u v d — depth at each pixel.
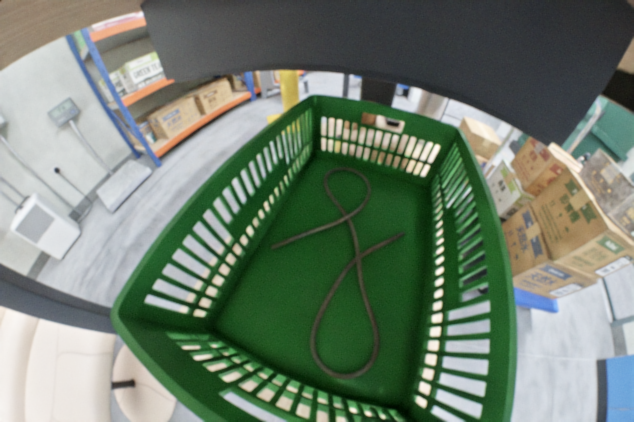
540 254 0.351
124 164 1.155
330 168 0.492
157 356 0.088
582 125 0.548
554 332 0.431
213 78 1.723
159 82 0.850
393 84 1.239
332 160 0.514
